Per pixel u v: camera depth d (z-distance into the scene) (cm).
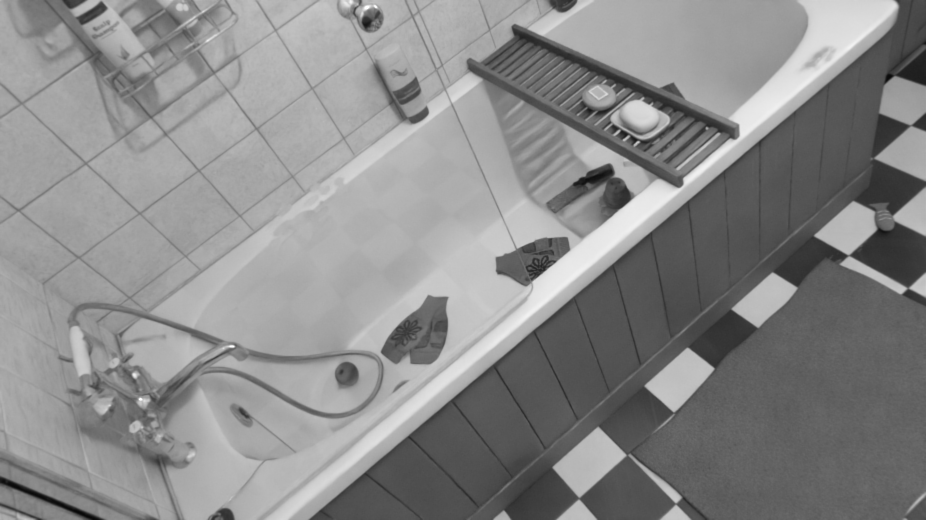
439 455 128.5
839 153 155.2
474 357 117.0
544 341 127.6
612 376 151.5
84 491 87.4
